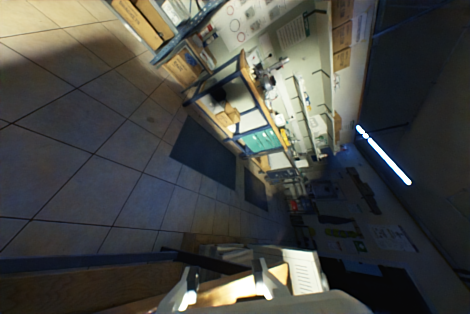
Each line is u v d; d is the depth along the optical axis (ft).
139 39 3.591
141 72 3.685
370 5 3.591
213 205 4.332
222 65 4.979
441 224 7.532
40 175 1.747
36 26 2.197
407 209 9.750
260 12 3.817
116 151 2.557
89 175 2.134
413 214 9.442
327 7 3.165
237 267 1.769
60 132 2.026
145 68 3.854
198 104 4.599
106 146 2.451
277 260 3.627
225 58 4.995
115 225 2.195
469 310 6.811
